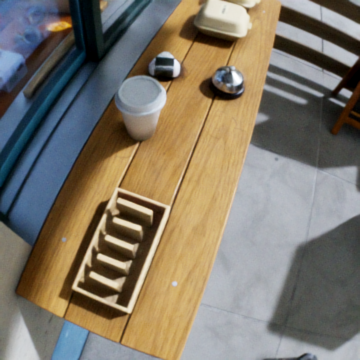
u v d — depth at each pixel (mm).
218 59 798
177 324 517
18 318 548
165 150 662
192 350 1339
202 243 584
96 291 523
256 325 1409
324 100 2086
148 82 582
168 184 630
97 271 538
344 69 1982
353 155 1898
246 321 1416
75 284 488
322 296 1486
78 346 1162
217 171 651
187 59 787
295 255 1578
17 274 511
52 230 569
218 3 808
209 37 838
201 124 698
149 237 574
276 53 2254
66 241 563
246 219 1645
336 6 1565
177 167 647
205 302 1446
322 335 1393
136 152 656
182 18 872
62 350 933
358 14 1533
